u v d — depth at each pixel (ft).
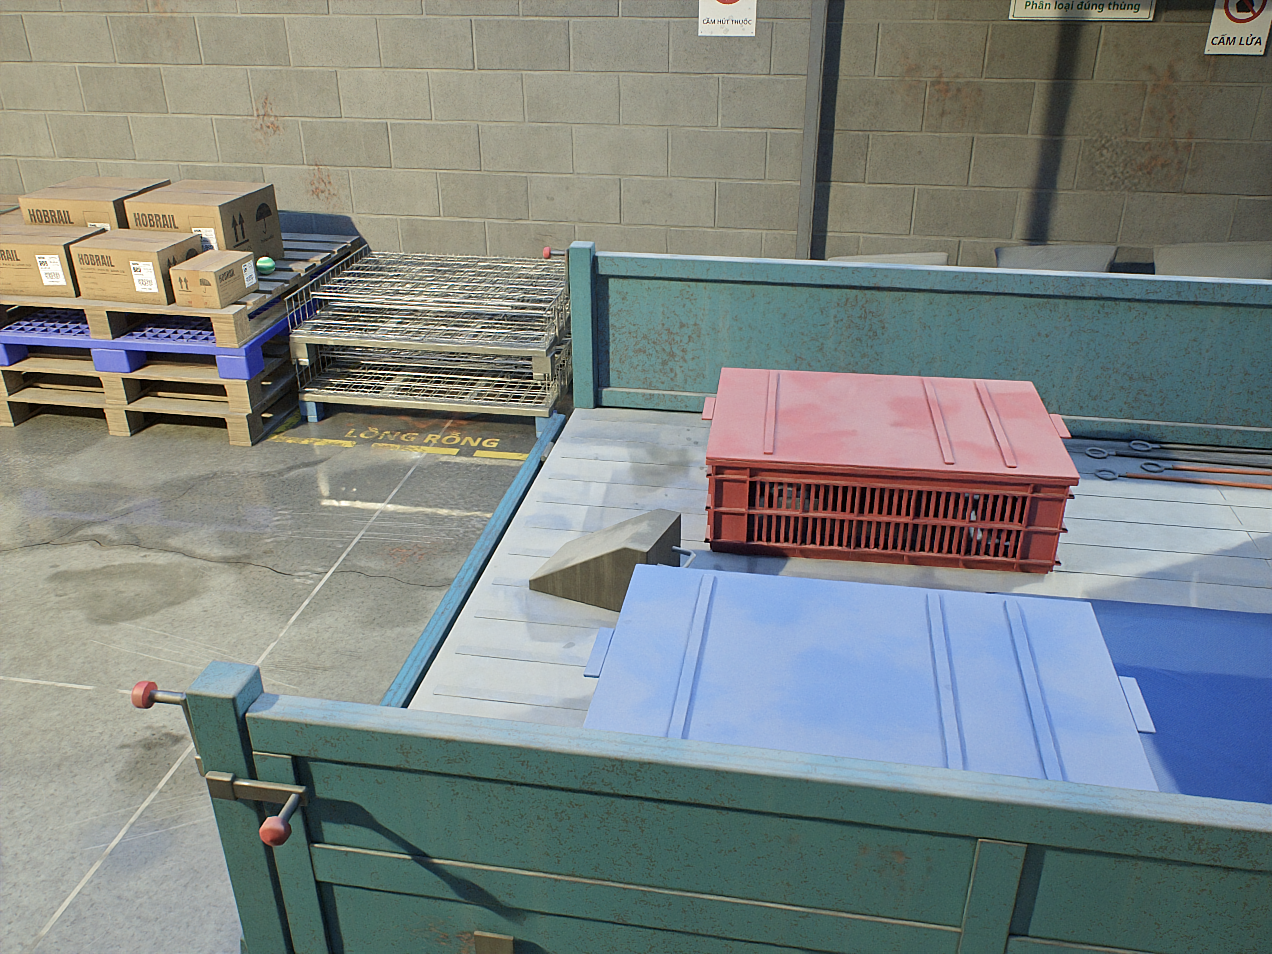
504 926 3.463
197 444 13.380
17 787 8.035
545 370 13.081
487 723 3.164
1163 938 3.024
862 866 3.092
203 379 13.044
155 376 13.140
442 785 3.228
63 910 7.024
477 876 3.355
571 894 3.321
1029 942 3.093
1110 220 13.948
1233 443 7.550
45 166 16.125
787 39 13.626
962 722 3.977
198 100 15.275
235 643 9.648
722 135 14.288
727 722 3.984
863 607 4.653
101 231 13.482
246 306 12.825
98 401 13.513
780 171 14.370
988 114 13.632
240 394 13.067
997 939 3.105
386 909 3.522
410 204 15.435
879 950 3.208
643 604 4.682
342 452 13.163
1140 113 13.332
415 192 15.343
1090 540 6.419
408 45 14.444
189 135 15.530
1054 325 7.436
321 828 3.400
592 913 3.343
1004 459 5.924
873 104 13.798
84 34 15.125
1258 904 2.915
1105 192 13.821
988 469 5.838
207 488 12.325
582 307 7.852
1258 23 12.629
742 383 6.950
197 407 13.334
